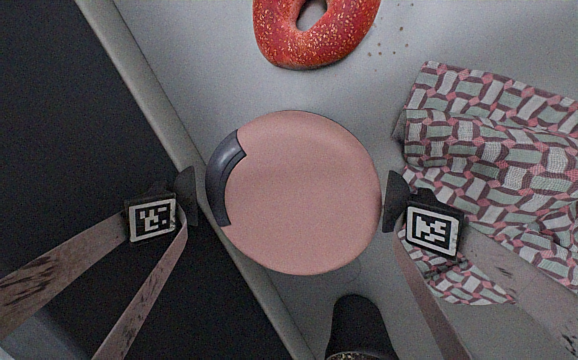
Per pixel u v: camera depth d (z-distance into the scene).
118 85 0.164
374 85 0.157
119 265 0.126
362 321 0.205
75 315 0.103
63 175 0.116
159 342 0.132
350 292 0.241
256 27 0.146
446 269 0.185
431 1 0.132
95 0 0.171
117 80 0.165
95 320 0.108
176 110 0.210
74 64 0.140
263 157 0.114
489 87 0.137
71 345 0.099
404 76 0.150
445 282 0.183
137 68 0.187
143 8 0.180
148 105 0.185
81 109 0.135
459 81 0.142
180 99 0.204
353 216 0.113
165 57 0.192
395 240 0.072
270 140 0.109
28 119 0.110
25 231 0.097
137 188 0.151
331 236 0.122
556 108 0.132
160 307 0.139
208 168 0.130
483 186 0.140
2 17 0.114
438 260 0.196
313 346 0.298
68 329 0.099
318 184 0.111
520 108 0.139
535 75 0.132
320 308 0.264
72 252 0.059
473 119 0.137
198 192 0.205
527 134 0.125
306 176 0.111
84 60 0.147
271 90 0.178
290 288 0.265
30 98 0.114
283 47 0.145
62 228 0.108
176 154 0.195
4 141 0.100
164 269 0.056
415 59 0.145
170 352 0.136
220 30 0.171
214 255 0.197
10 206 0.095
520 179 0.124
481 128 0.131
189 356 0.146
